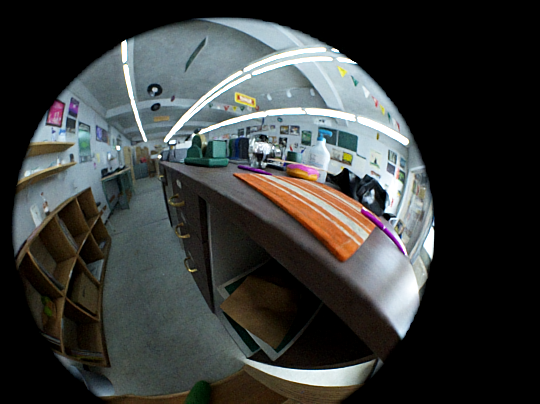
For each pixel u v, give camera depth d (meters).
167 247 1.310
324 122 1.484
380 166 0.861
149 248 1.274
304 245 0.066
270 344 0.256
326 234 0.067
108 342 0.340
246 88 1.470
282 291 0.372
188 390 0.234
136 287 0.844
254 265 0.540
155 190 3.208
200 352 0.497
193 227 0.356
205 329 0.644
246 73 0.720
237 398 0.105
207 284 0.446
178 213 0.569
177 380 0.289
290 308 0.351
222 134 5.868
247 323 0.331
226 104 2.505
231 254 0.391
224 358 0.468
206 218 0.283
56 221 0.272
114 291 0.745
